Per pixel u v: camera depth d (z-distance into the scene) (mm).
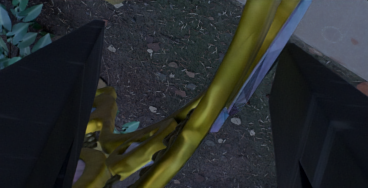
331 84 117
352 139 103
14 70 108
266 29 95
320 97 113
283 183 124
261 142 1917
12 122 96
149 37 1812
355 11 381
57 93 104
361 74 404
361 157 99
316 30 395
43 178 95
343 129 105
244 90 108
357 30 388
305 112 117
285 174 123
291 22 108
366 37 389
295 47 128
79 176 150
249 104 1849
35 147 92
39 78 107
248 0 90
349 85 118
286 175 123
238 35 92
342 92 115
